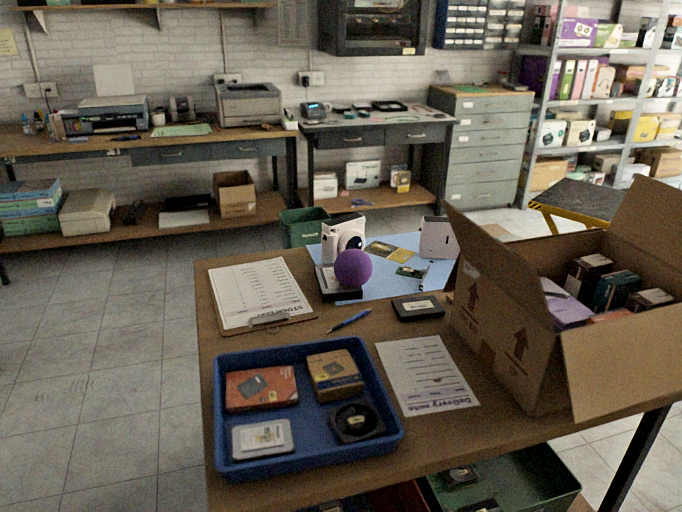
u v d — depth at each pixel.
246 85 2.844
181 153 2.525
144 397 1.858
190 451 1.636
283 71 3.077
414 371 0.948
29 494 1.468
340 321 1.094
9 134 2.531
